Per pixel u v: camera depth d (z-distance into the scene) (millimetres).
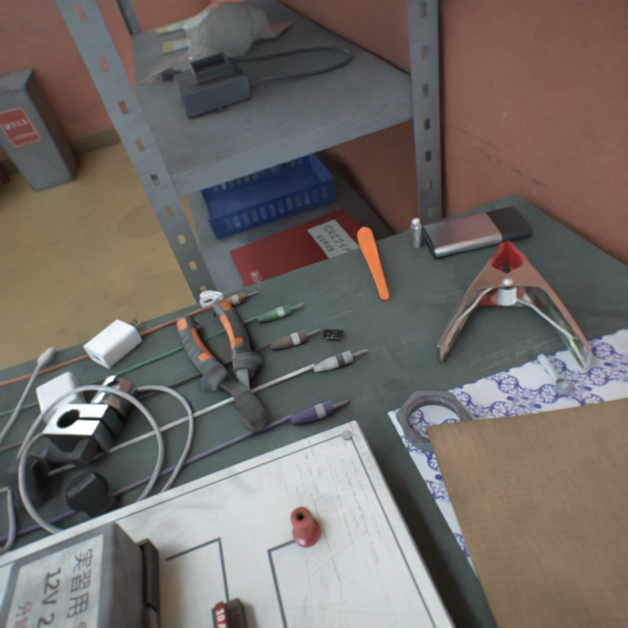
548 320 460
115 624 260
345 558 307
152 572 315
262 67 1040
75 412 477
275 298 590
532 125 592
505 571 321
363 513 325
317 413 437
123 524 358
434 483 378
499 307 500
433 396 420
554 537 331
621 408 388
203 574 319
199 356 510
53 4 3177
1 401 558
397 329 507
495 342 467
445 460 372
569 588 310
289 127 764
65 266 2470
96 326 2037
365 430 426
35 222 2941
